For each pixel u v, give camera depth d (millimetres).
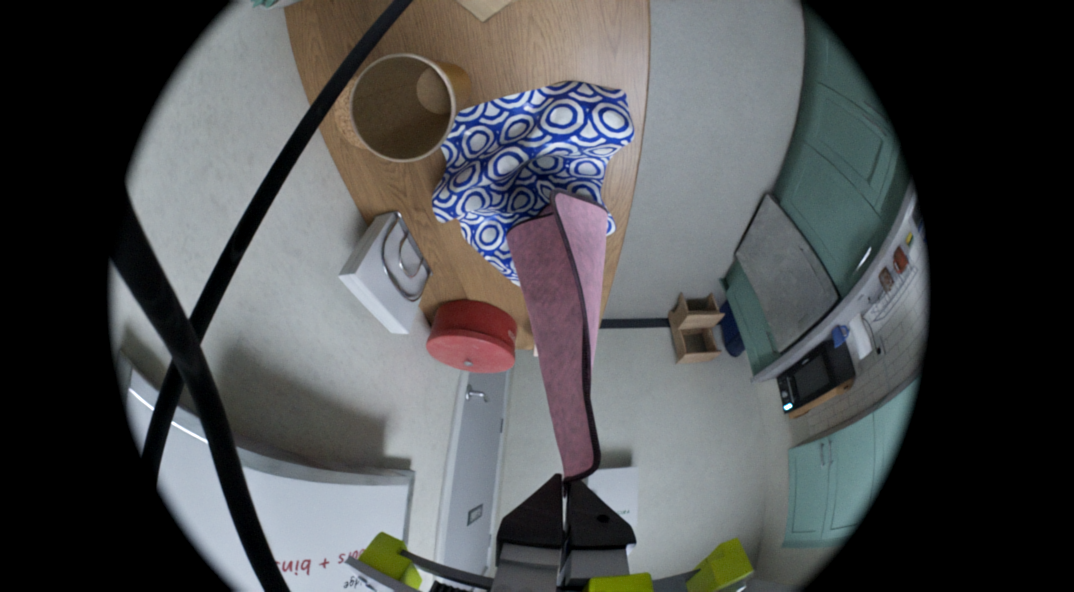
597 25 136
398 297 356
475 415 980
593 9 121
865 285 292
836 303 507
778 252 922
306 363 243
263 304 182
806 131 493
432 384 617
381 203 330
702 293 1826
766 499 874
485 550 926
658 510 1186
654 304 2010
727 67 533
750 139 777
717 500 1082
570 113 193
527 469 1548
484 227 349
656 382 1819
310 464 174
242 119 101
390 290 336
